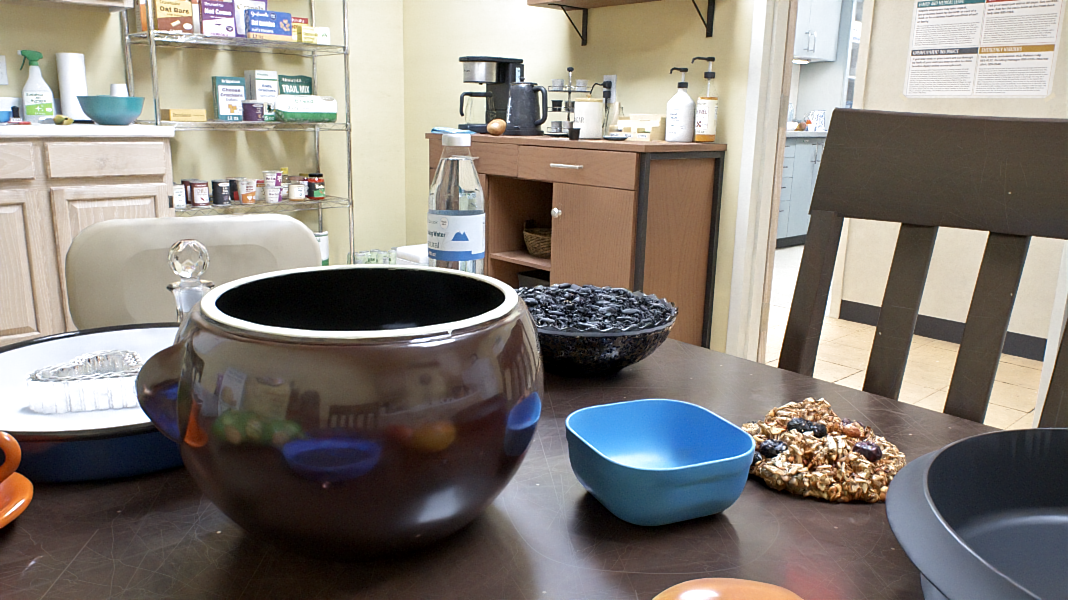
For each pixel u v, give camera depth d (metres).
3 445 0.408
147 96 3.555
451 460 0.369
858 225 3.953
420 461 0.360
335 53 4.117
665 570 0.410
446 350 0.367
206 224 1.041
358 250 4.425
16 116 3.086
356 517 0.364
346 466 0.351
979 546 0.432
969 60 3.476
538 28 3.575
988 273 0.712
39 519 0.446
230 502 0.375
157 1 3.260
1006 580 0.307
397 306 0.531
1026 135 0.700
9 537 0.426
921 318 3.783
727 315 3.033
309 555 0.397
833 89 6.883
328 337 0.356
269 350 0.354
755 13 2.758
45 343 0.658
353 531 0.370
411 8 4.269
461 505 0.389
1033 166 0.693
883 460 0.509
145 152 3.008
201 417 0.364
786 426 0.542
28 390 0.599
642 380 0.705
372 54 4.259
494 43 3.810
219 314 0.385
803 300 0.798
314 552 0.389
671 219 2.835
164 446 0.497
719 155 2.915
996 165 0.713
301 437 0.347
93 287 0.995
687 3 2.973
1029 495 0.464
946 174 0.739
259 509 0.367
